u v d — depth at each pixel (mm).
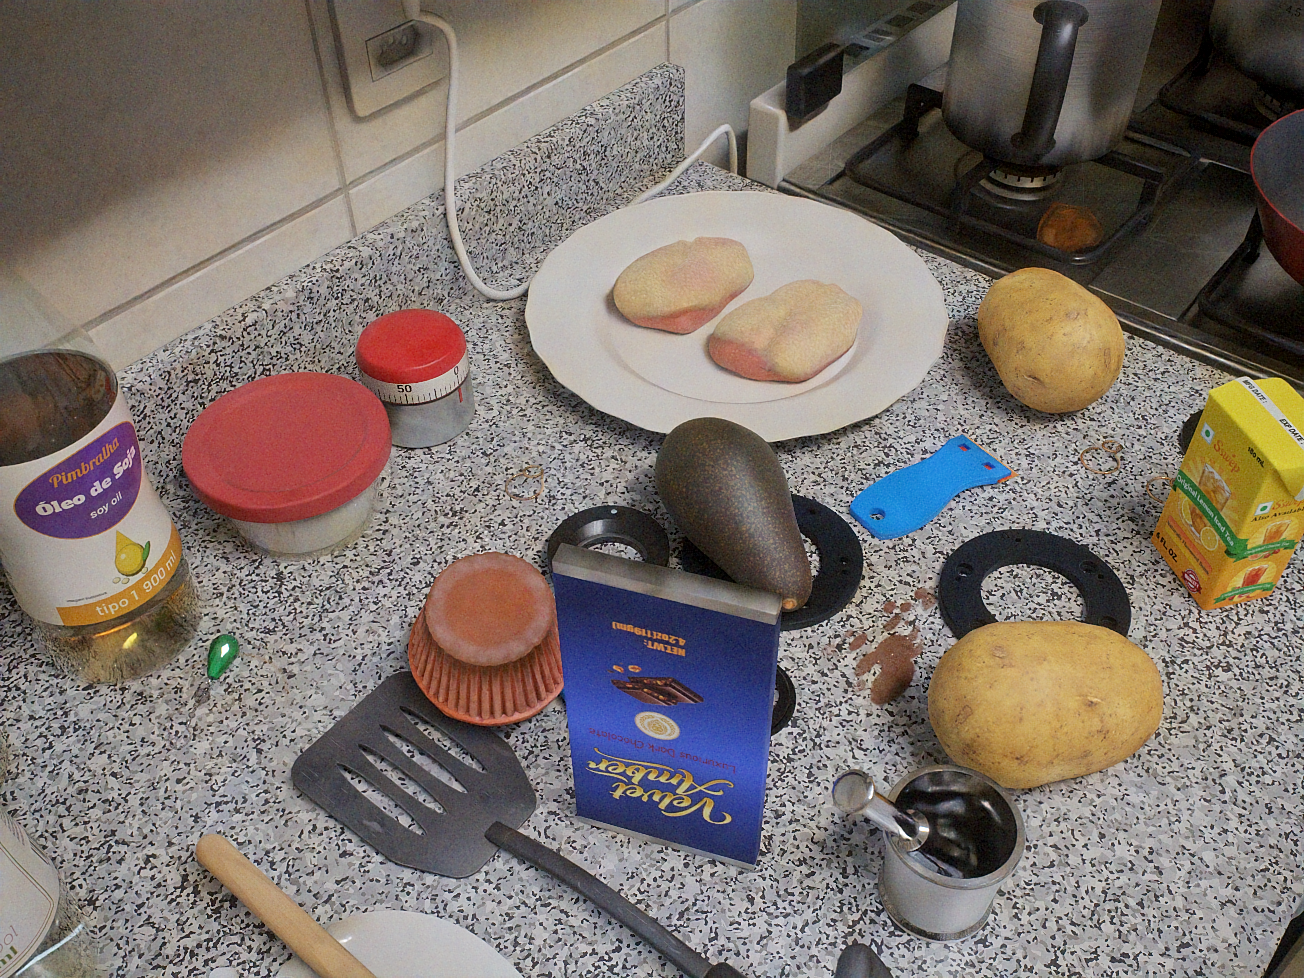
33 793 565
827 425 702
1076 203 952
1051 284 718
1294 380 797
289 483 627
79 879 535
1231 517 598
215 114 647
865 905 524
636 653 454
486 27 768
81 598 561
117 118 606
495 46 782
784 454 721
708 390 749
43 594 559
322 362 758
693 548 660
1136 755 575
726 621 426
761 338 742
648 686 465
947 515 685
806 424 704
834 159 993
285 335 725
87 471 523
